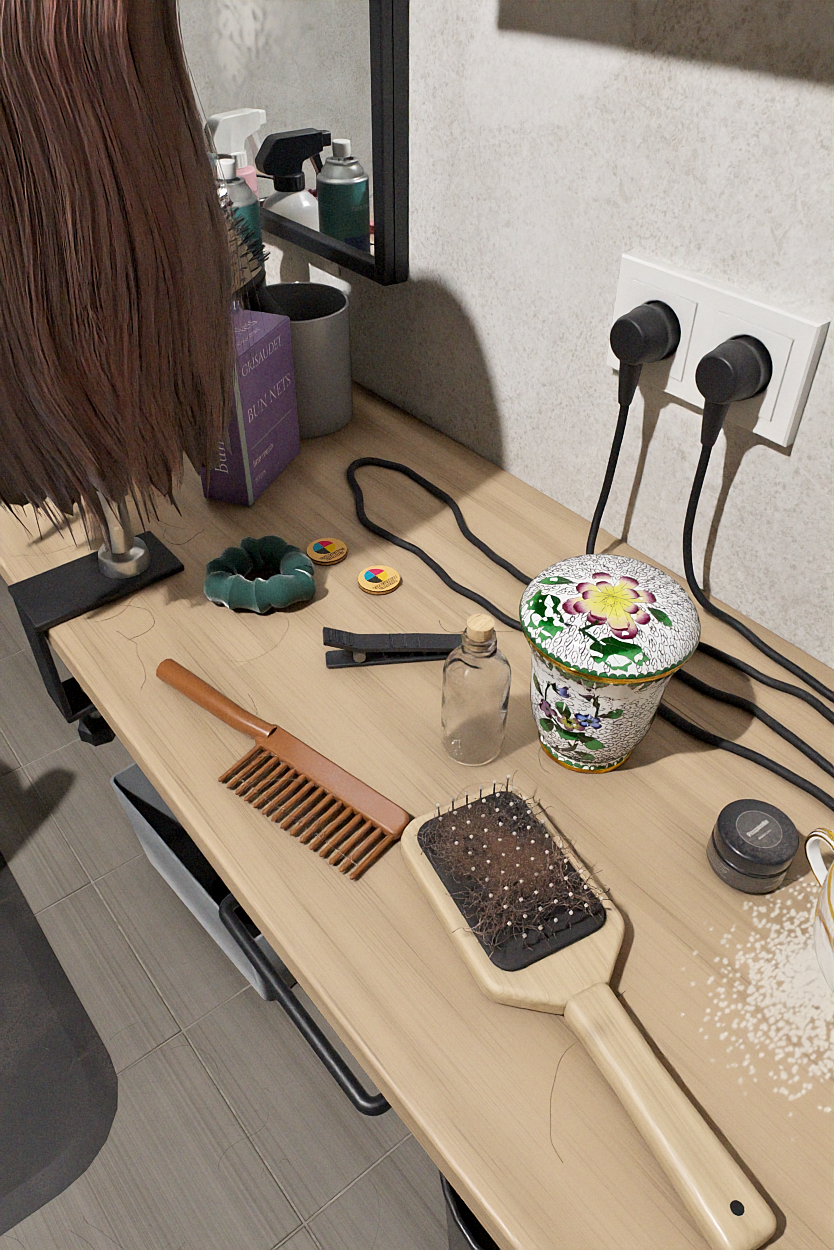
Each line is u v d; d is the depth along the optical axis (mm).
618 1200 362
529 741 555
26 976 1253
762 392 554
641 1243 349
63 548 705
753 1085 397
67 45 380
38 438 494
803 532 587
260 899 469
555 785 529
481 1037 414
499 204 679
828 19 444
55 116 397
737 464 606
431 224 749
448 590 669
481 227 704
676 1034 415
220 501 759
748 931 456
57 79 388
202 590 667
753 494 606
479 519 741
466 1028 417
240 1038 1200
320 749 549
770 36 471
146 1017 1219
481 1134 381
